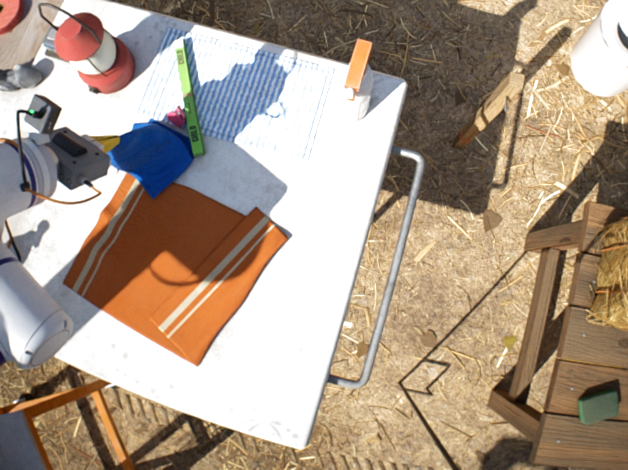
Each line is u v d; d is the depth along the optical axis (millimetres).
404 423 1445
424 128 1807
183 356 849
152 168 967
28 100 1007
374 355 920
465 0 2003
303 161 996
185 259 916
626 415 1038
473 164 1768
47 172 635
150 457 1348
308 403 834
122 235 921
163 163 971
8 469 807
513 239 1680
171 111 1017
